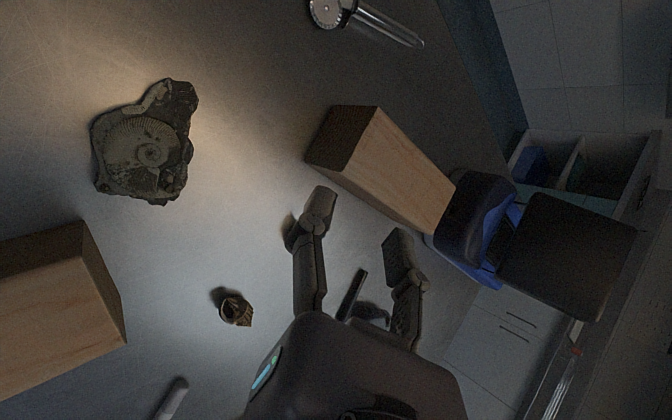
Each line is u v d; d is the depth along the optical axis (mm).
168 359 361
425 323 703
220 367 407
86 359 233
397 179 395
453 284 737
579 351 1654
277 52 350
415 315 120
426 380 83
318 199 151
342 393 66
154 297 335
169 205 321
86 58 255
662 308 1939
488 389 1731
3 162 240
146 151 279
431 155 565
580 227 515
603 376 1944
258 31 332
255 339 430
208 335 385
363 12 383
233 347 412
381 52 438
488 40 1981
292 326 79
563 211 528
